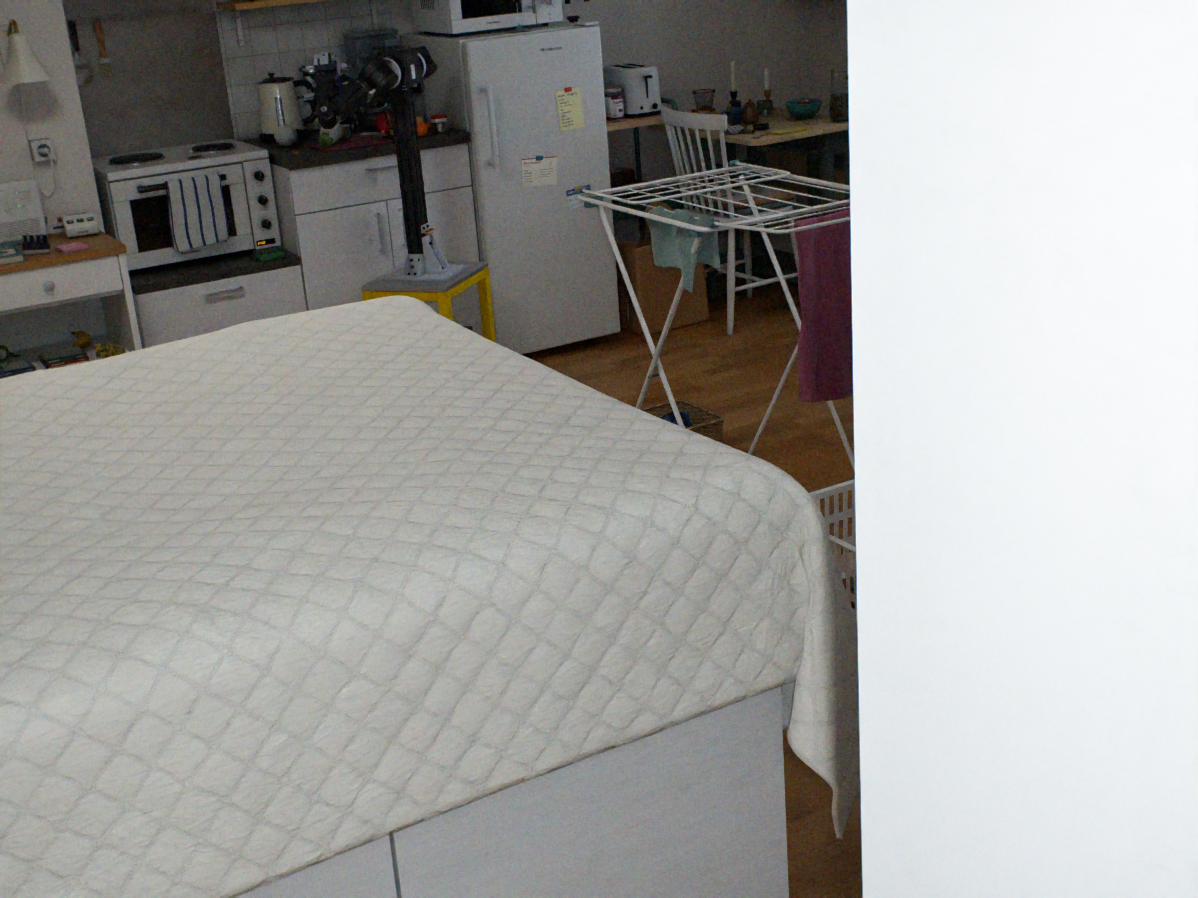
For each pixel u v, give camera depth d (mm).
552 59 5661
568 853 1964
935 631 618
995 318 547
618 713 1884
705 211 6144
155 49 5563
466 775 1792
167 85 5616
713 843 2088
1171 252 474
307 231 5420
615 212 6191
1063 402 528
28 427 2291
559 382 2343
